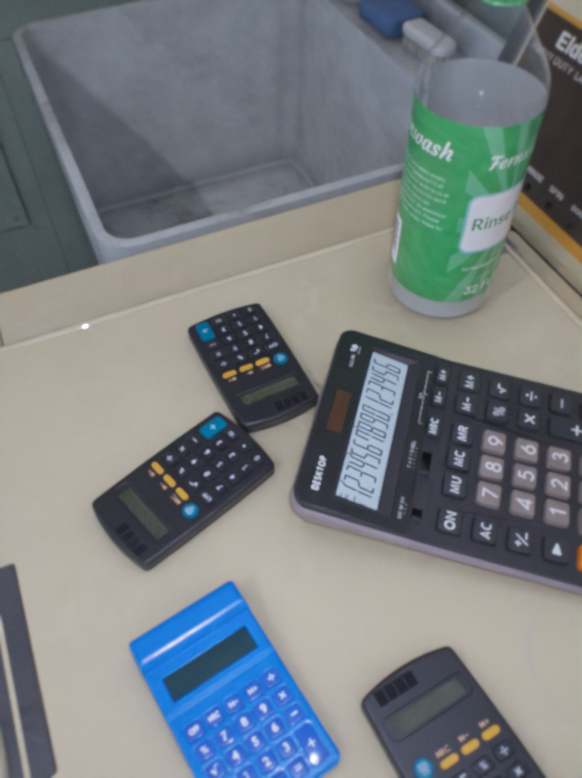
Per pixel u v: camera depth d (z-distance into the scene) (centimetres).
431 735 36.1
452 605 41.5
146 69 112.8
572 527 43.1
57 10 108.3
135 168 124.2
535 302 57.3
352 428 46.0
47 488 46.9
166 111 119.2
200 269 63.2
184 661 38.5
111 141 118.9
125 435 49.5
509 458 45.9
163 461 46.8
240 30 114.7
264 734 36.3
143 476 46.1
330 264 60.5
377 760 36.4
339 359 49.1
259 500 46.1
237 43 116.1
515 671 39.1
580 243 59.8
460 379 49.3
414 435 46.3
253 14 113.8
